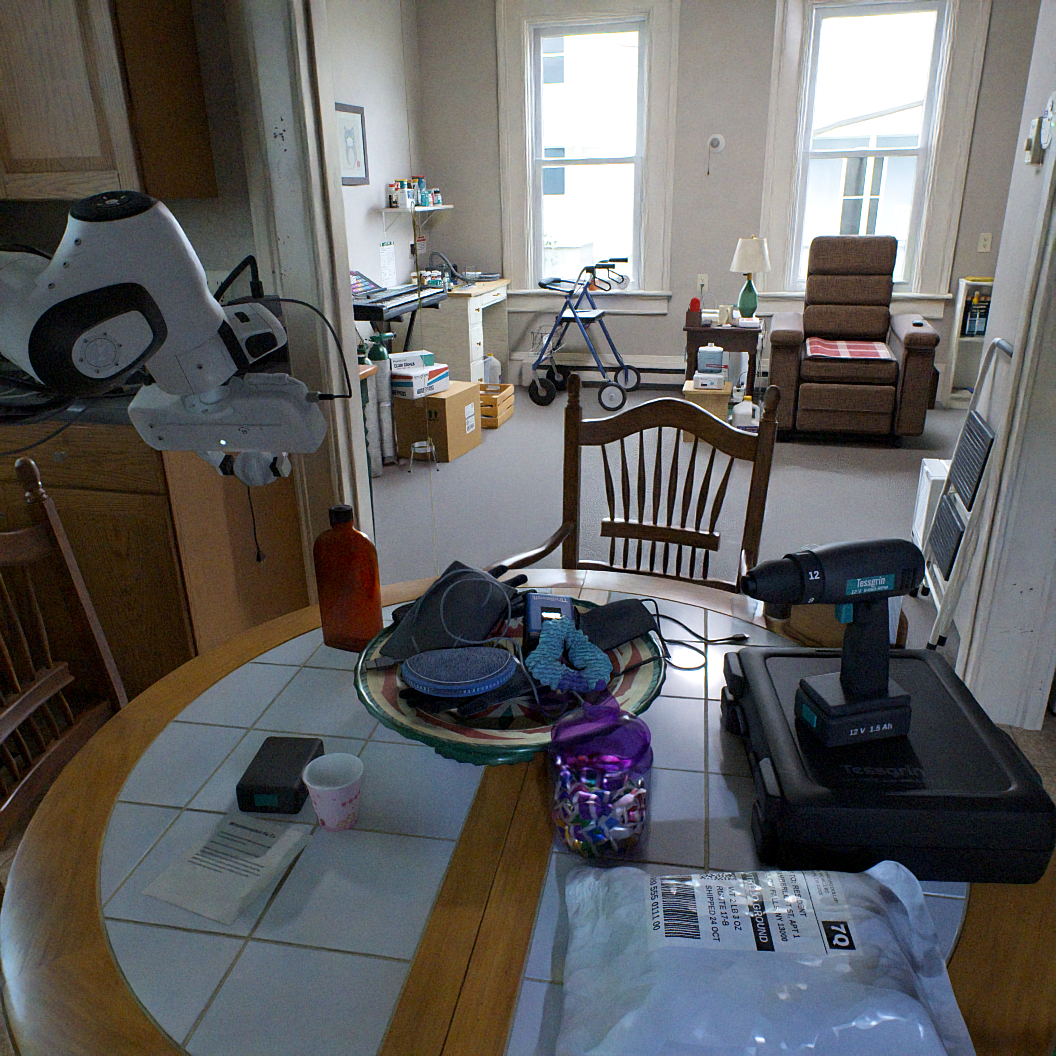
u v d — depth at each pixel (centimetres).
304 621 135.0
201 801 95.6
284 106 229.4
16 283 73.3
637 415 186.2
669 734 105.4
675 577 189.8
